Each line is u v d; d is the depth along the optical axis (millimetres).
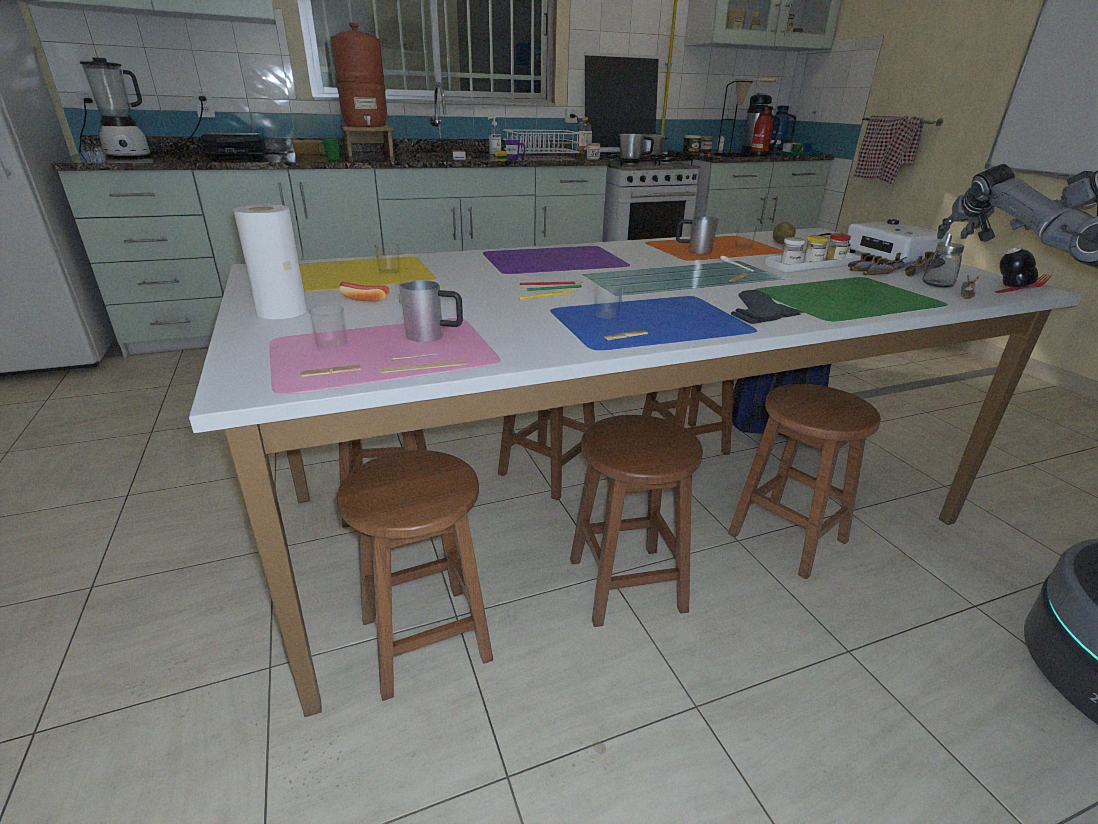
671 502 2065
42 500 1997
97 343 2886
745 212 3952
